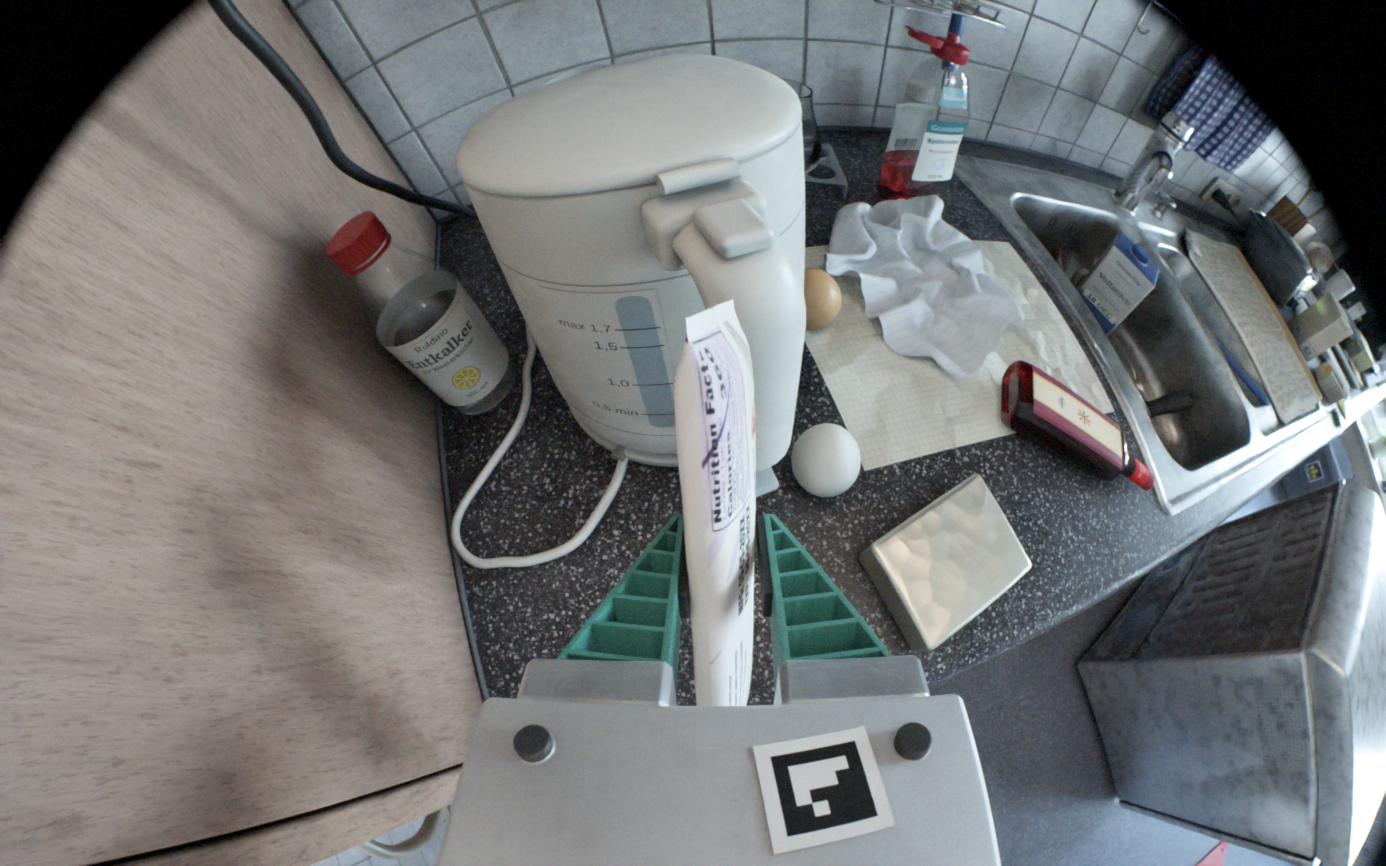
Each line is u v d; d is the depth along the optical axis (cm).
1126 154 27.5
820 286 28.0
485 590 33.2
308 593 17.6
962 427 31.2
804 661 9.3
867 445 31.7
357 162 22.2
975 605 26.2
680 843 5.9
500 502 34.0
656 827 6.1
